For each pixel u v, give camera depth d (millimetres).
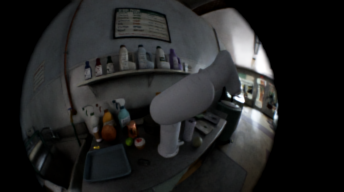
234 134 1098
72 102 465
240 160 455
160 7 384
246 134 804
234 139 972
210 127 462
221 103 1086
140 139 438
